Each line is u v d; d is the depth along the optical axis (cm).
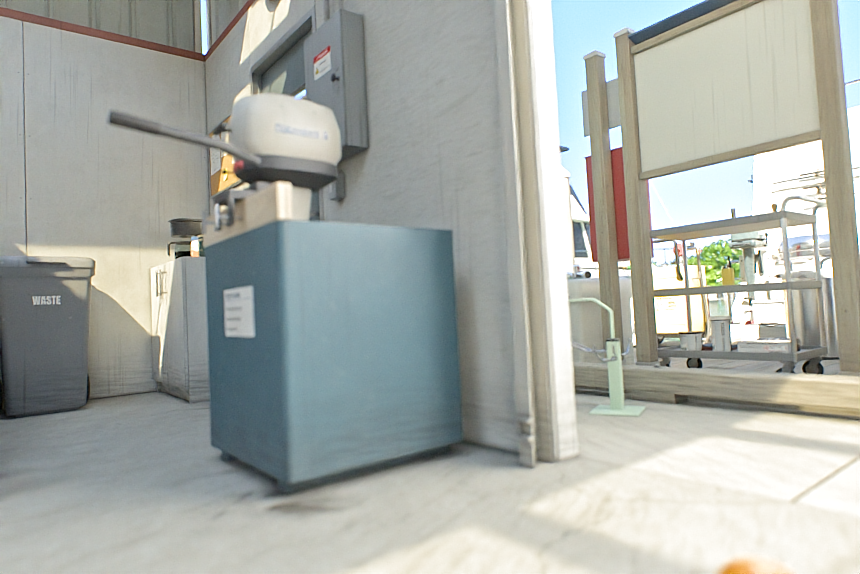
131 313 387.4
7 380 304.0
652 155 322.9
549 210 175.5
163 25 420.2
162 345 370.4
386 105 238.5
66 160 369.8
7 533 134.3
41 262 309.1
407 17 226.1
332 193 266.1
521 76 177.8
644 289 322.9
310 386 153.1
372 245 168.6
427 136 216.8
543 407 172.2
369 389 164.6
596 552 108.2
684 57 307.7
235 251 176.4
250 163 169.3
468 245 199.2
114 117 144.2
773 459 161.8
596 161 347.1
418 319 177.4
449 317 185.3
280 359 150.5
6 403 304.6
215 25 432.1
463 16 200.0
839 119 248.7
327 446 155.0
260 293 160.9
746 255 555.1
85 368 326.5
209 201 425.2
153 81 406.4
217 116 408.8
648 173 321.7
